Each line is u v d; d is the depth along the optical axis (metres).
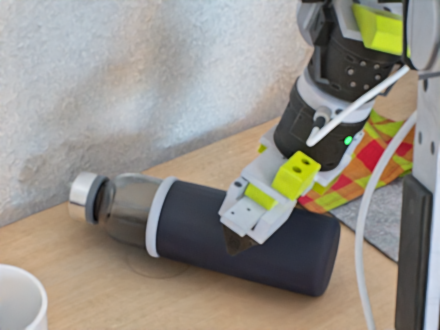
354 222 0.974
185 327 0.865
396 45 0.706
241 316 0.877
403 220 0.537
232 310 0.882
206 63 1.053
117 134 1.029
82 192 0.923
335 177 0.828
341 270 0.925
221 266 0.887
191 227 0.881
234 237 0.825
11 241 0.949
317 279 0.857
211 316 0.876
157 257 0.935
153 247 0.902
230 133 1.128
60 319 0.870
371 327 0.616
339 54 0.747
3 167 0.964
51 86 0.949
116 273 0.917
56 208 0.989
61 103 0.966
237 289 0.903
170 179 0.909
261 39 1.083
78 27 0.934
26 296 0.784
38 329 0.737
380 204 0.997
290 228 0.863
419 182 0.524
